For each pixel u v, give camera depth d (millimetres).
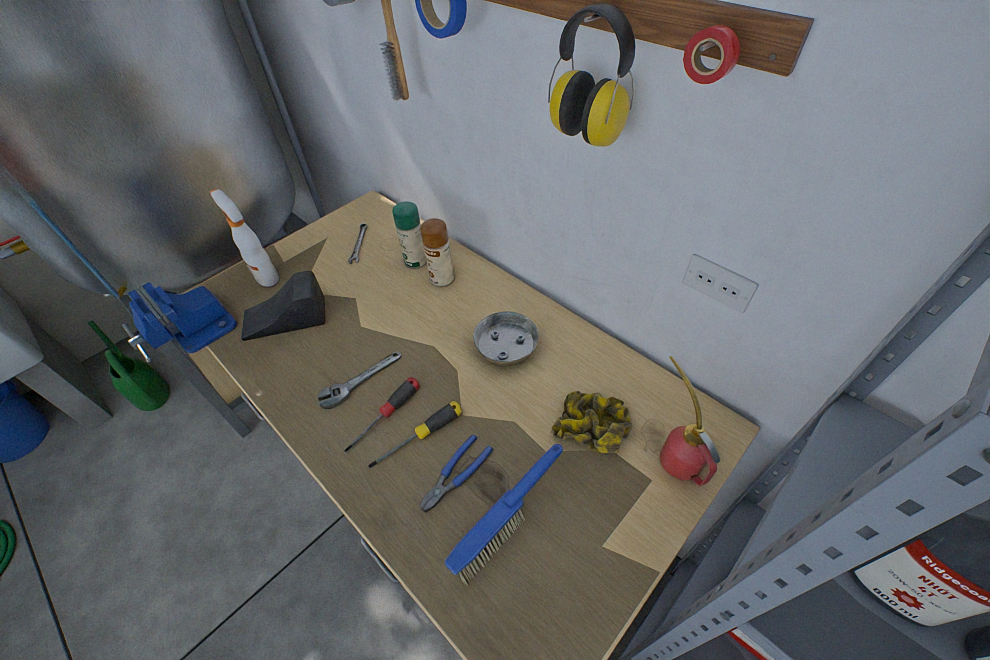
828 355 785
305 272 1169
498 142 1049
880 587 553
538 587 787
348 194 1793
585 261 1072
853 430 719
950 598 490
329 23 1242
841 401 752
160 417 2029
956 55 490
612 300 1084
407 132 1277
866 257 659
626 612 758
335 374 1088
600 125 721
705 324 932
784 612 570
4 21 889
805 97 602
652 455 928
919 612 532
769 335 843
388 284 1275
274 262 1353
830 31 549
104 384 2156
